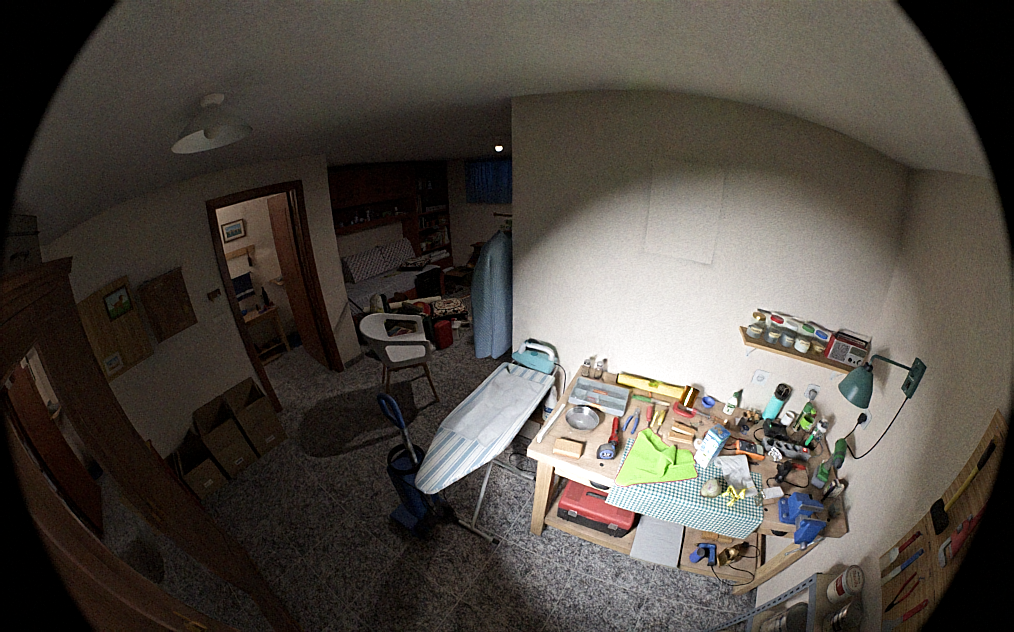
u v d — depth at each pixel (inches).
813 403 39.94
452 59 28.73
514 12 17.78
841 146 21.62
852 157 21.02
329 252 103.39
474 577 52.01
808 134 24.76
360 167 153.89
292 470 72.99
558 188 52.39
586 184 49.46
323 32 15.66
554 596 47.60
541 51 26.81
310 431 88.55
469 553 57.37
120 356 37.23
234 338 76.00
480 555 57.00
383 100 42.43
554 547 58.47
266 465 72.52
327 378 116.24
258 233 115.83
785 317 39.21
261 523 54.59
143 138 14.73
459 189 201.11
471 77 36.21
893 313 22.43
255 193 70.21
